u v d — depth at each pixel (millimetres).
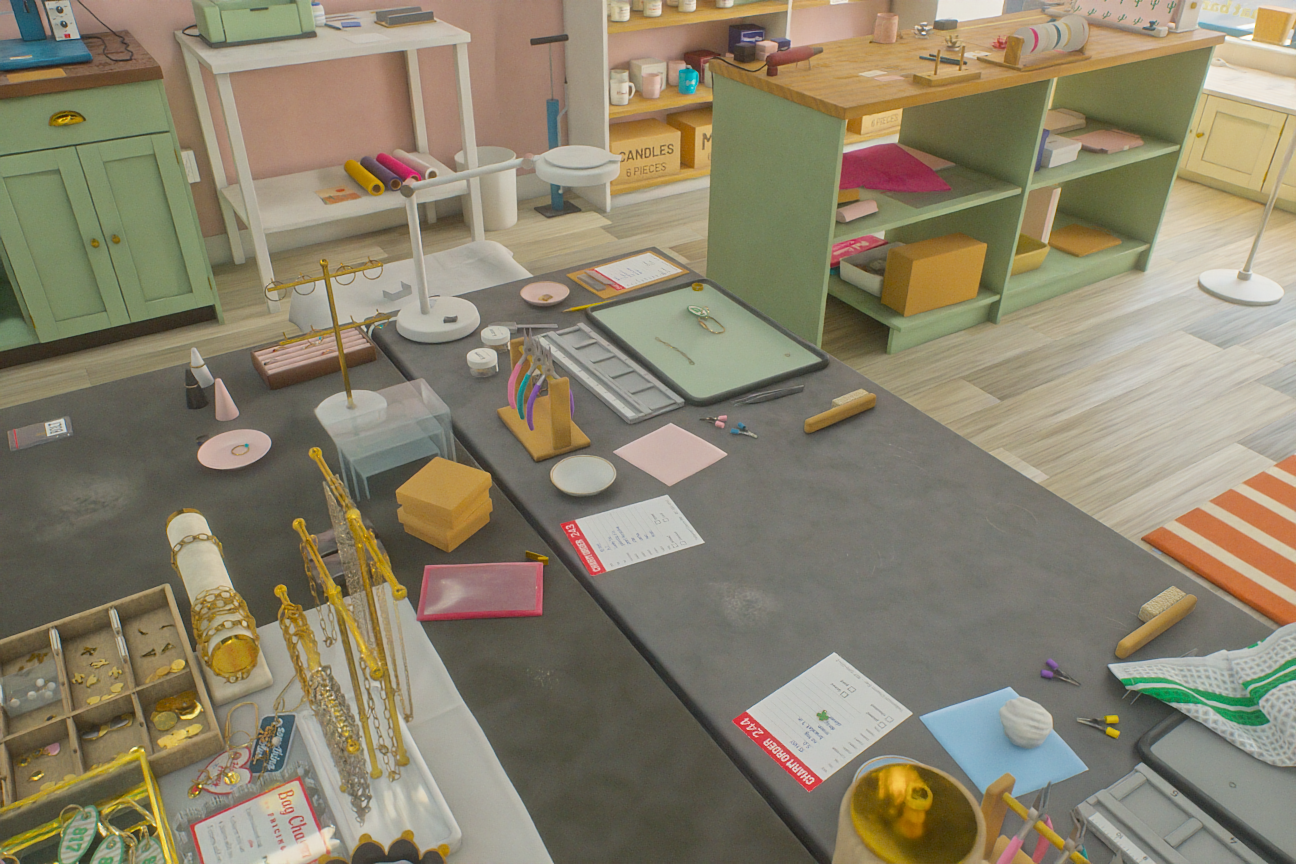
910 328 3395
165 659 1040
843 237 3004
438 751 949
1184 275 4015
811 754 946
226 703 997
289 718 976
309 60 3336
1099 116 4002
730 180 3286
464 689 1014
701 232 4376
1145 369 3376
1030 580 1153
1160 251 4217
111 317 3389
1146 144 3758
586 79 4369
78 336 3435
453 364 1571
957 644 1068
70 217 3185
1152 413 3143
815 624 1092
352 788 771
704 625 1090
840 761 940
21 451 1367
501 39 4278
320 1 3821
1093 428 3069
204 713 980
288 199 3802
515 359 1405
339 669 1035
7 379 3296
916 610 1111
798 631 1083
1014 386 3279
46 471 1328
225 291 3862
